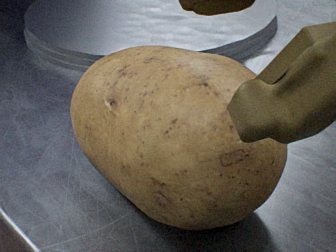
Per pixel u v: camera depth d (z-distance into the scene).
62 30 0.378
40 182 0.248
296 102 0.134
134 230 0.218
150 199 0.187
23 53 0.375
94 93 0.207
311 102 0.128
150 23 0.384
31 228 0.221
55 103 0.311
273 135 0.143
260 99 0.139
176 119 0.176
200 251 0.207
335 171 0.248
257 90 0.140
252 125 0.139
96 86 0.208
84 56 0.345
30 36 0.381
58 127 0.289
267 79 0.140
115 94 0.197
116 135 0.190
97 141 0.202
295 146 0.267
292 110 0.136
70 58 0.348
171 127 0.176
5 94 0.323
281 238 0.212
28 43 0.380
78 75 0.342
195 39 0.357
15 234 0.220
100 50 0.346
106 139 0.195
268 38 0.378
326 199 0.231
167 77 0.186
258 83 0.141
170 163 0.175
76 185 0.245
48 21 0.395
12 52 0.377
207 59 0.192
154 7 0.413
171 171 0.176
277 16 0.422
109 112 0.196
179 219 0.188
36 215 0.228
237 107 0.142
